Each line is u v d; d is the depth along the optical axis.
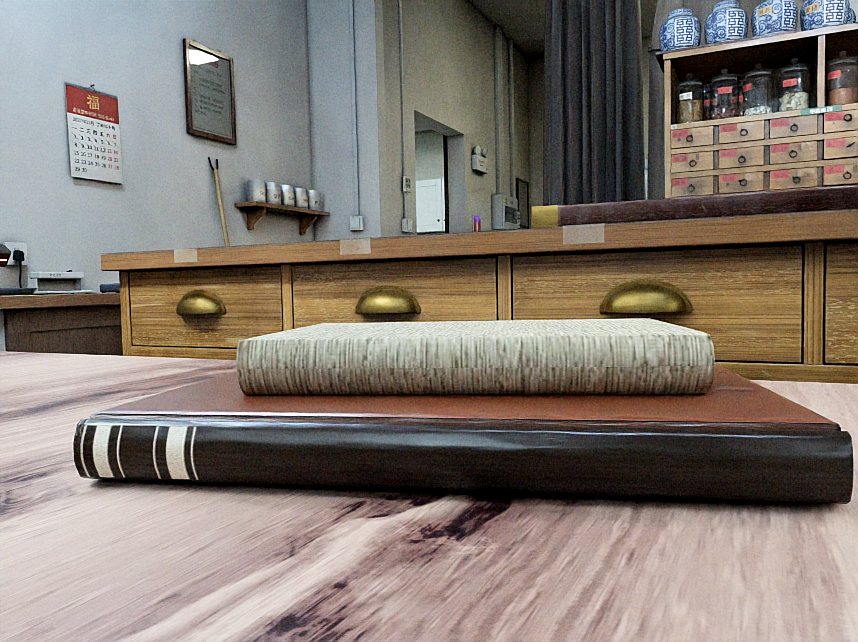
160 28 3.298
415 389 0.299
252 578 0.185
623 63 3.875
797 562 0.187
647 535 0.209
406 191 4.486
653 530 0.214
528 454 0.239
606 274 0.811
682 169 3.039
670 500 0.242
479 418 0.254
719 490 0.230
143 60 3.207
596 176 3.873
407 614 0.163
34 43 2.722
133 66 3.156
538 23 6.043
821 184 2.820
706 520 0.221
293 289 1.015
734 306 0.752
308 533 0.218
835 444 0.222
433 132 8.118
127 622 0.162
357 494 0.257
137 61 3.176
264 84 3.998
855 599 0.165
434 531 0.217
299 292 1.010
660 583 0.176
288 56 4.203
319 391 0.307
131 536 0.219
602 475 0.235
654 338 0.283
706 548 0.198
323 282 0.990
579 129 3.964
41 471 0.301
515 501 0.245
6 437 0.374
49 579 0.188
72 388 0.560
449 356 0.292
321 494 0.258
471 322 0.403
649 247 0.762
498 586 0.177
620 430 0.237
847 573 0.180
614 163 3.919
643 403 0.269
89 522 0.233
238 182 3.801
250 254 1.009
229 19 3.730
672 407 0.260
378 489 0.263
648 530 0.214
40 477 0.292
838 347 0.711
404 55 4.515
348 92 4.276
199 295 1.080
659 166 3.534
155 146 3.274
